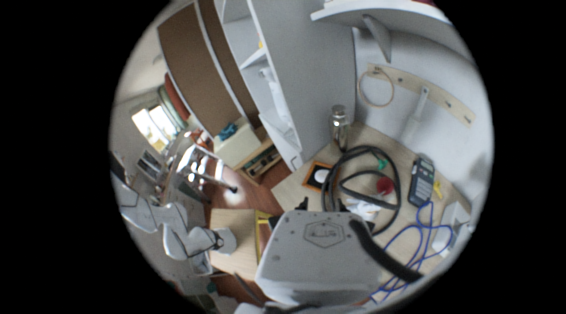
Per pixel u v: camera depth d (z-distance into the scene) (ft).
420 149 0.956
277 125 1.845
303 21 0.521
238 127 3.037
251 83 1.864
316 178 1.227
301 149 1.373
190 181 2.812
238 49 1.311
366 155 1.309
